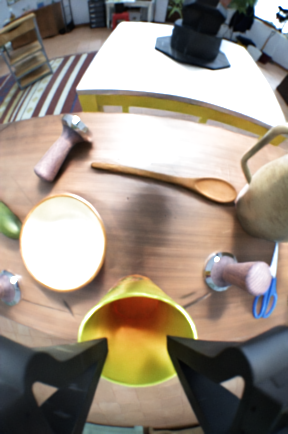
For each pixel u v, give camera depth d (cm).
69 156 24.4
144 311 21.0
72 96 140.9
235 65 30.8
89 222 21.3
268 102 28.5
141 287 12.1
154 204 23.9
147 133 26.0
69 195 18.1
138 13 153.1
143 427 82.3
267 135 12.7
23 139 24.5
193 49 26.1
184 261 22.8
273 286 22.2
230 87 27.8
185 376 5.3
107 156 24.8
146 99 27.8
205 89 26.7
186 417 88.1
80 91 25.2
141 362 11.4
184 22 21.1
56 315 20.0
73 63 153.8
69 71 149.8
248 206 19.9
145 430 80.7
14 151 23.9
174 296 21.8
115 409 88.3
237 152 26.8
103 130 25.6
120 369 10.0
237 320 21.6
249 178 19.5
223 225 24.1
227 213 24.5
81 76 148.0
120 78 25.7
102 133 25.5
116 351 12.3
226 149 26.7
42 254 19.6
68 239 21.4
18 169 23.4
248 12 100.5
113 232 22.8
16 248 21.2
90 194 23.5
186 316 9.7
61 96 140.5
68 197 18.2
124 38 29.8
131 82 25.5
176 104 28.3
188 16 19.0
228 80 28.4
